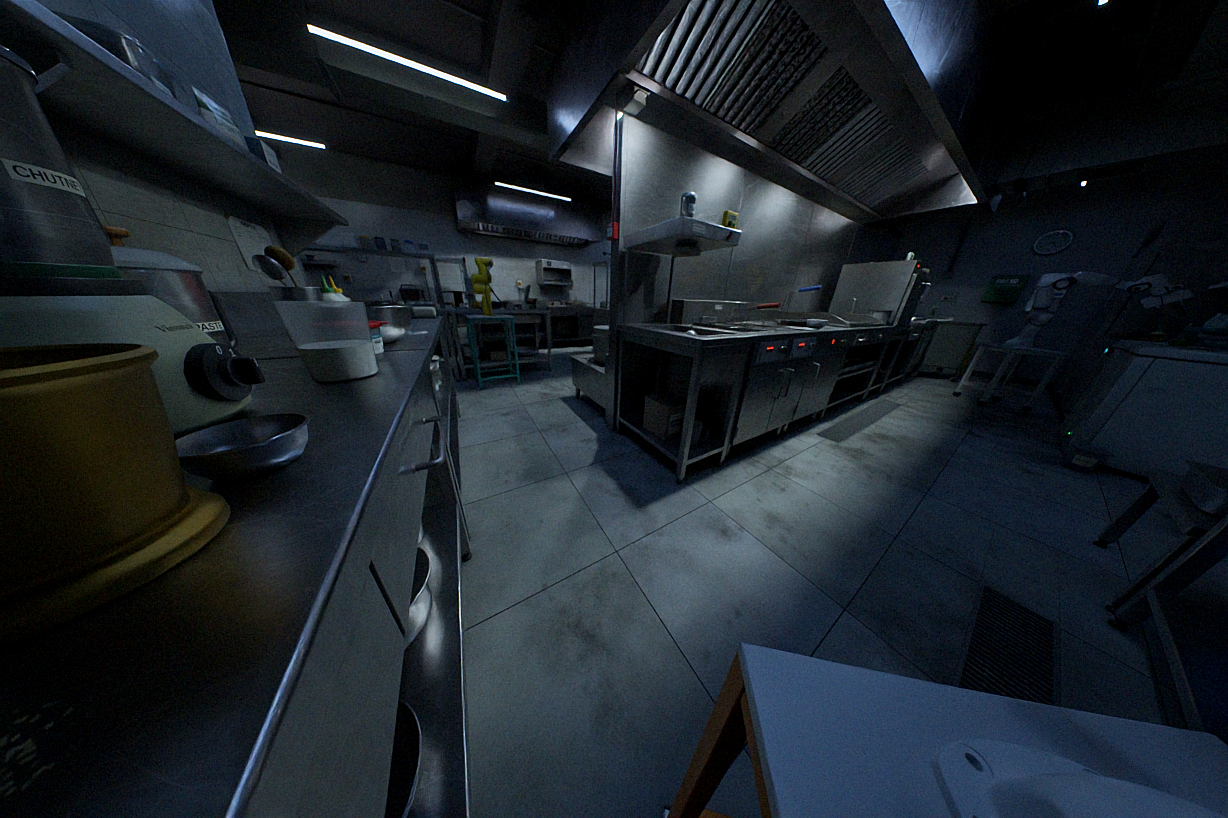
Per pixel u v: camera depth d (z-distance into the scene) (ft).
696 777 1.071
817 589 3.114
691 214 3.799
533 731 2.022
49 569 0.382
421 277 14.547
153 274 1.141
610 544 3.638
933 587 3.148
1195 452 4.669
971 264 13.286
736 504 4.426
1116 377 5.410
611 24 3.907
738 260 6.995
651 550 3.566
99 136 2.064
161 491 0.484
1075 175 7.024
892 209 9.743
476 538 3.661
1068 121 6.722
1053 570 3.360
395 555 0.927
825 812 0.519
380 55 5.360
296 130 10.041
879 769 0.570
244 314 3.262
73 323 0.699
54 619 0.376
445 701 1.515
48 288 0.680
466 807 1.188
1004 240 12.319
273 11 5.006
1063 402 8.212
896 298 8.334
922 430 7.320
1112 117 6.220
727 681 0.865
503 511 4.140
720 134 5.366
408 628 1.713
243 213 3.667
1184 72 4.662
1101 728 0.619
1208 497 2.527
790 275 8.467
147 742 0.288
